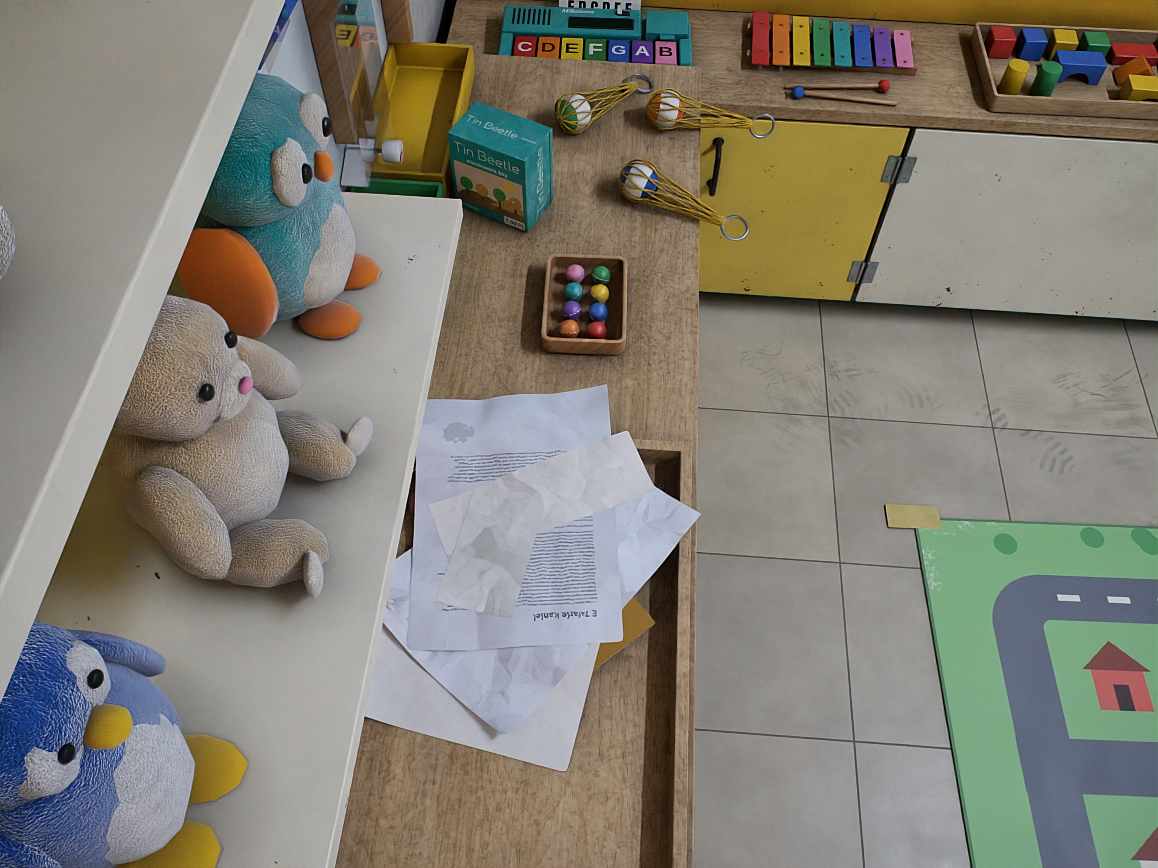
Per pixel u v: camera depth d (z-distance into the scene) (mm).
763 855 1575
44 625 426
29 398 253
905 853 1581
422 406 705
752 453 1996
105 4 347
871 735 1684
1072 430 2041
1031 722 1697
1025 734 1685
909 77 1791
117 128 311
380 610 614
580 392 1130
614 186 1374
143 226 287
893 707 1712
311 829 539
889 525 1905
